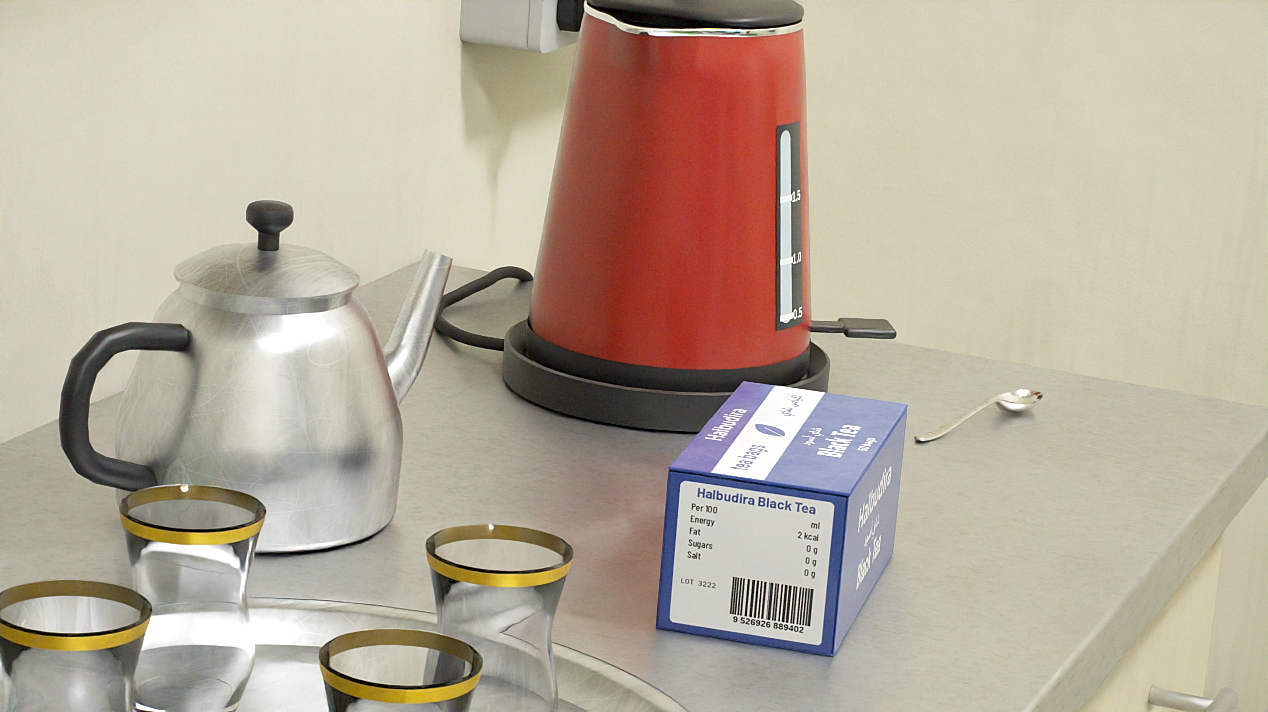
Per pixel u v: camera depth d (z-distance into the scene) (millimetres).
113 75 1645
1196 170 2357
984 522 1591
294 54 1826
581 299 1711
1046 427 1762
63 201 1620
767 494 1381
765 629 1396
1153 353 2400
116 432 1491
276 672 1315
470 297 1942
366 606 1358
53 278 1624
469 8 2023
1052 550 1556
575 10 2024
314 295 1459
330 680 1095
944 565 1522
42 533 1471
